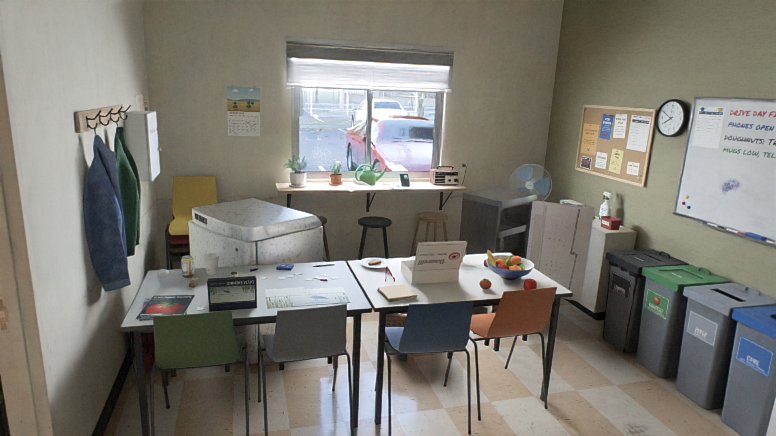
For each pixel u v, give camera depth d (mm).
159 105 4333
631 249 4218
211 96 4423
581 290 4296
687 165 3684
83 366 2429
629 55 4222
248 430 2599
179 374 3273
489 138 5215
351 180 4940
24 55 1861
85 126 2497
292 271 3094
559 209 4265
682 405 3162
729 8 3347
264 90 4526
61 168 2208
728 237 3397
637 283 3621
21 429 1964
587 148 4751
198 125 4453
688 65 3667
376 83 4731
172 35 4228
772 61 3085
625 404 3149
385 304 2675
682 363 3263
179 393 3074
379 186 4790
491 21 4917
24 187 1802
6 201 1760
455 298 2790
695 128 3609
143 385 2452
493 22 4924
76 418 2312
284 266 3119
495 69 5048
